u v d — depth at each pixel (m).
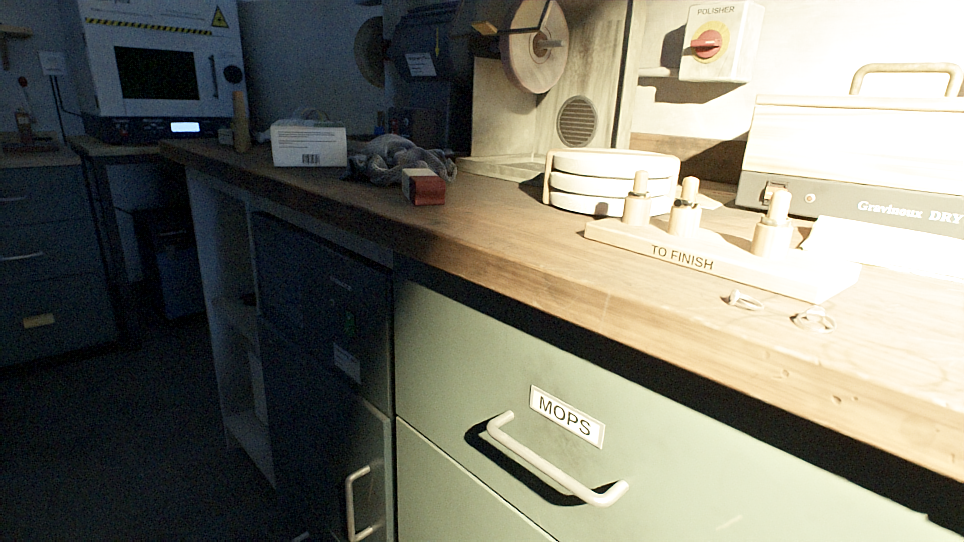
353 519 0.777
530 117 0.975
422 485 0.663
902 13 0.673
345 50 1.664
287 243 0.867
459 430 0.575
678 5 0.877
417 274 0.574
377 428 0.727
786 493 0.323
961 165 0.485
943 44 0.651
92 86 1.798
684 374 0.358
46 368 1.894
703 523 0.371
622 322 0.351
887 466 0.280
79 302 1.861
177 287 2.197
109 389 1.791
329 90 1.789
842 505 0.300
